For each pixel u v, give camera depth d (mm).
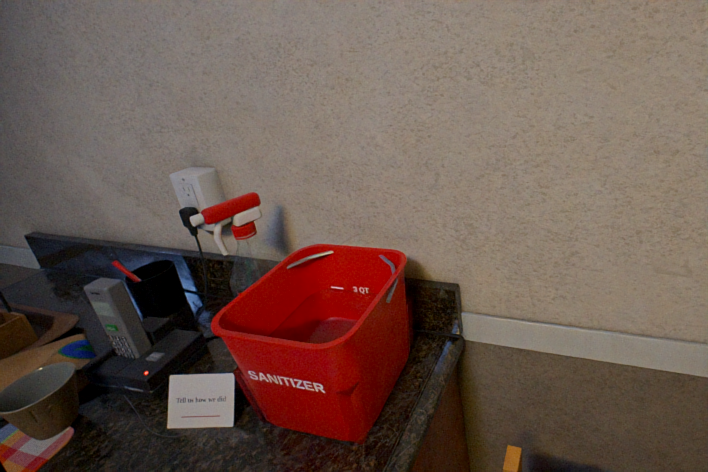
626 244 552
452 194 604
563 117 516
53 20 719
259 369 482
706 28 435
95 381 612
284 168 684
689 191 502
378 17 540
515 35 497
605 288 585
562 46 486
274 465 489
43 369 573
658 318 578
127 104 741
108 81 734
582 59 484
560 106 512
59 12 708
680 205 511
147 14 653
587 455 717
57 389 534
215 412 547
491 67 520
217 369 644
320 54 586
